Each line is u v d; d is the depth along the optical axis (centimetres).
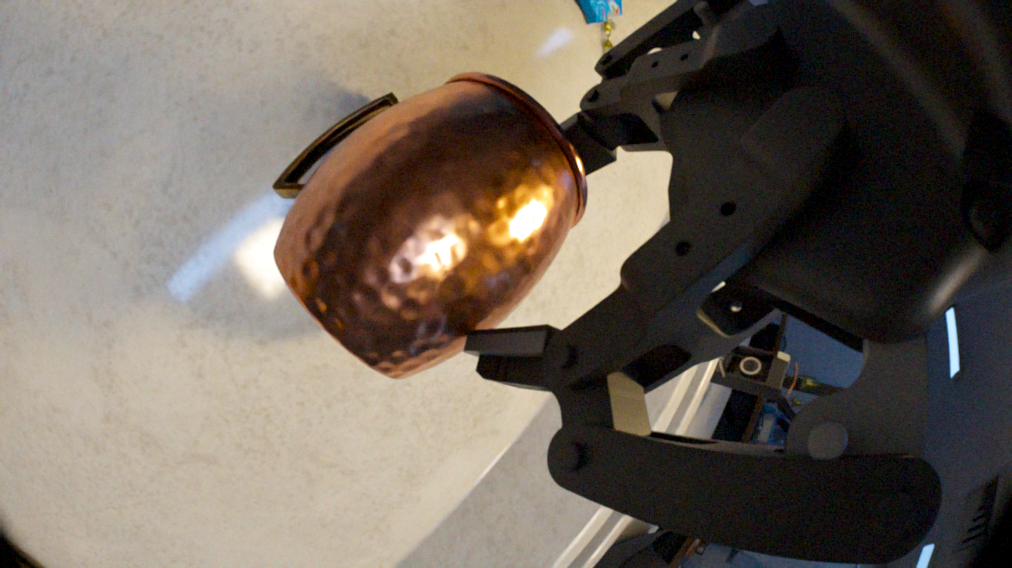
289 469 13.0
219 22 9.6
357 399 15.5
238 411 11.6
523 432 23.0
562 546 16.6
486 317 9.7
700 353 5.4
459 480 19.9
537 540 17.3
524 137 9.5
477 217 8.4
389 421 16.6
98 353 7.1
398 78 15.6
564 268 24.3
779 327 154.2
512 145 9.2
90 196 6.9
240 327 11.9
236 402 11.6
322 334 14.3
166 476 8.5
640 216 30.9
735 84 5.1
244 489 11.2
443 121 8.8
